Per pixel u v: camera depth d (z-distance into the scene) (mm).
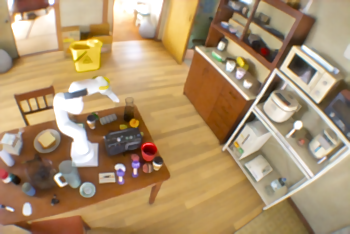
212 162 2208
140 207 1667
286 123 1669
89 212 1509
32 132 1183
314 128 1614
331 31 1238
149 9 4368
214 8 4092
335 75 1109
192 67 2557
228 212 1796
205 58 2271
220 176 2092
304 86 1275
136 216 1597
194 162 2158
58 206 906
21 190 887
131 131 1245
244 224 1723
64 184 961
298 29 1329
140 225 1545
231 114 2084
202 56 2313
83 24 3057
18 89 2287
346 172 1326
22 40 3241
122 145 1202
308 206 1744
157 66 3397
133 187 1116
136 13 4583
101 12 3060
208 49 2402
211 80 2265
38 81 2496
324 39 1323
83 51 2609
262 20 1736
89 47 2882
